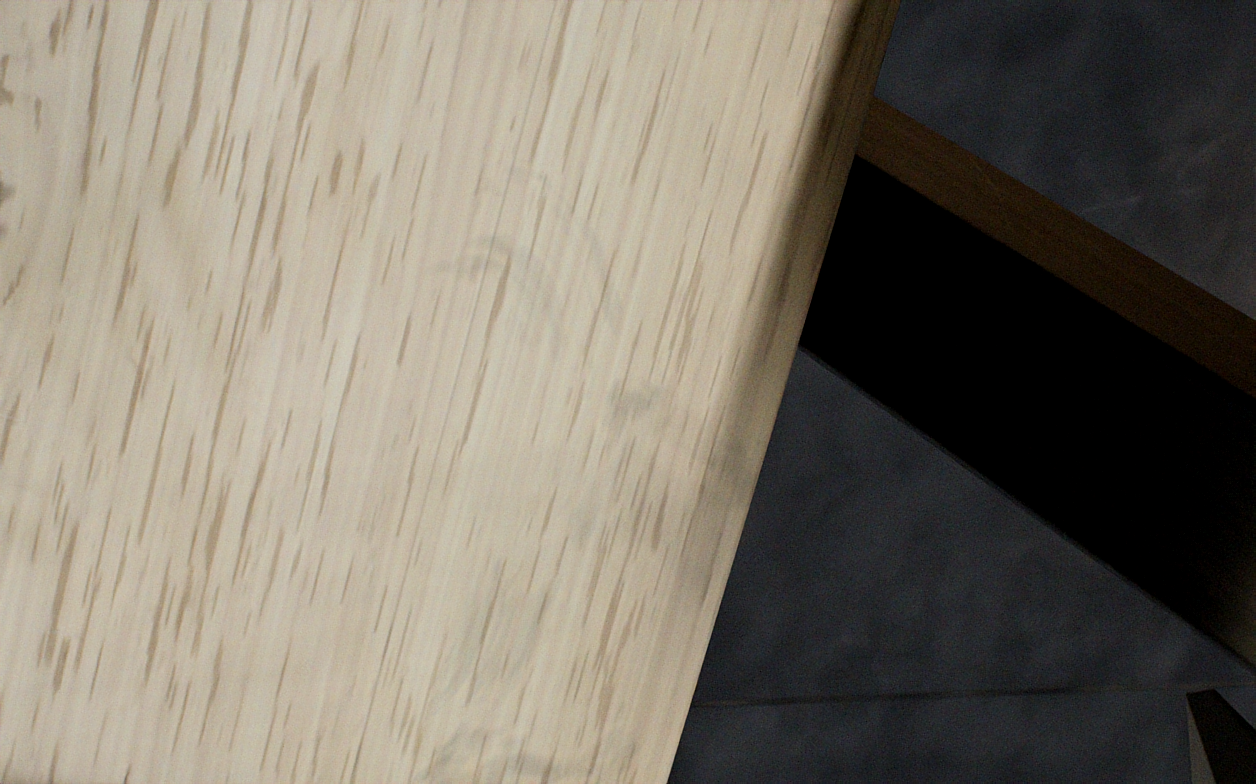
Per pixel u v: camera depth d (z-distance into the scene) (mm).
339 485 412
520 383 421
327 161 390
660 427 438
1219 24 1533
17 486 386
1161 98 1533
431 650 432
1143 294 516
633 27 406
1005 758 1678
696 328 434
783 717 1573
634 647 453
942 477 1562
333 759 431
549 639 443
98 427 388
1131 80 1517
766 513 1508
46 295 376
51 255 375
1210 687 1746
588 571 442
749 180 428
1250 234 1608
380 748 435
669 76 413
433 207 401
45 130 367
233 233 387
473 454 422
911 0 1422
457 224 405
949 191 546
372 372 407
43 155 368
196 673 412
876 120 583
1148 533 489
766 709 1564
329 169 391
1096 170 1530
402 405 412
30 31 361
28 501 387
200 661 412
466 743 443
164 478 397
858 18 426
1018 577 1623
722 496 449
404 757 438
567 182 411
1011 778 1688
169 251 383
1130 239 1563
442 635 432
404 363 409
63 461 388
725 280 433
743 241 432
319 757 430
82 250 377
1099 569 1655
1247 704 1771
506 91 400
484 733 444
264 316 395
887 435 1529
